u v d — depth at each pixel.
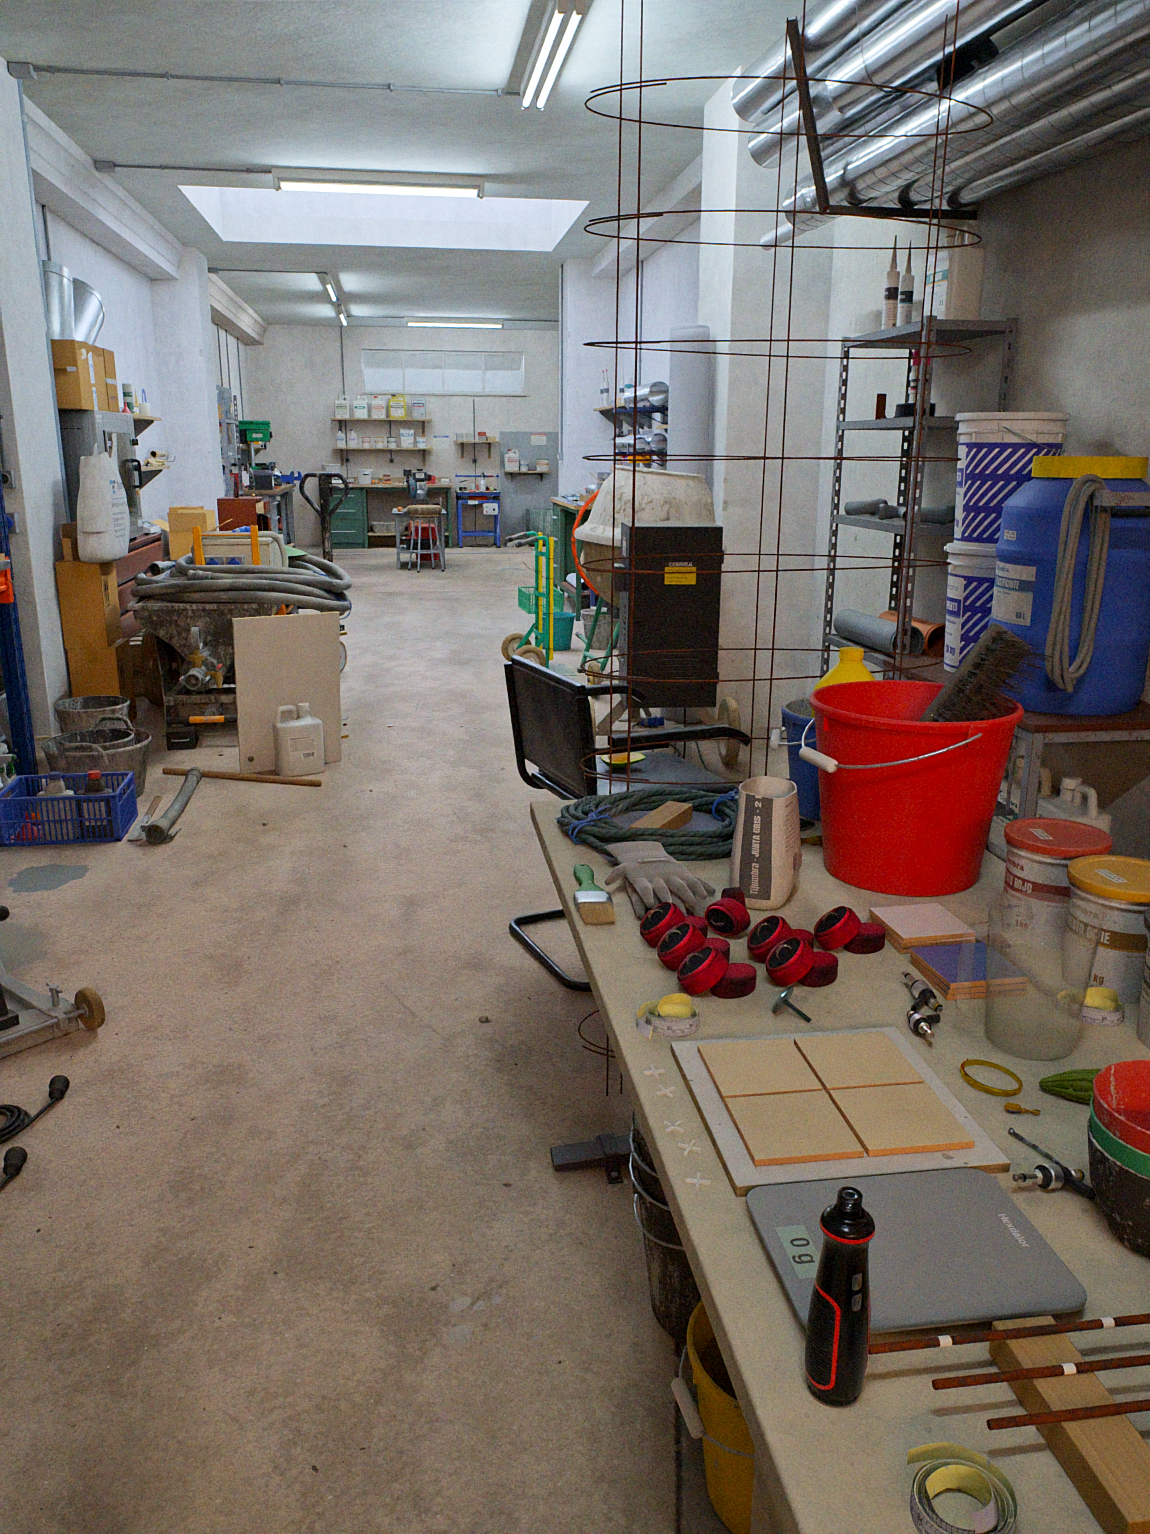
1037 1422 0.719
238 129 5.895
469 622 9.043
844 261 5.005
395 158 6.465
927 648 3.963
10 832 4.023
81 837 3.980
